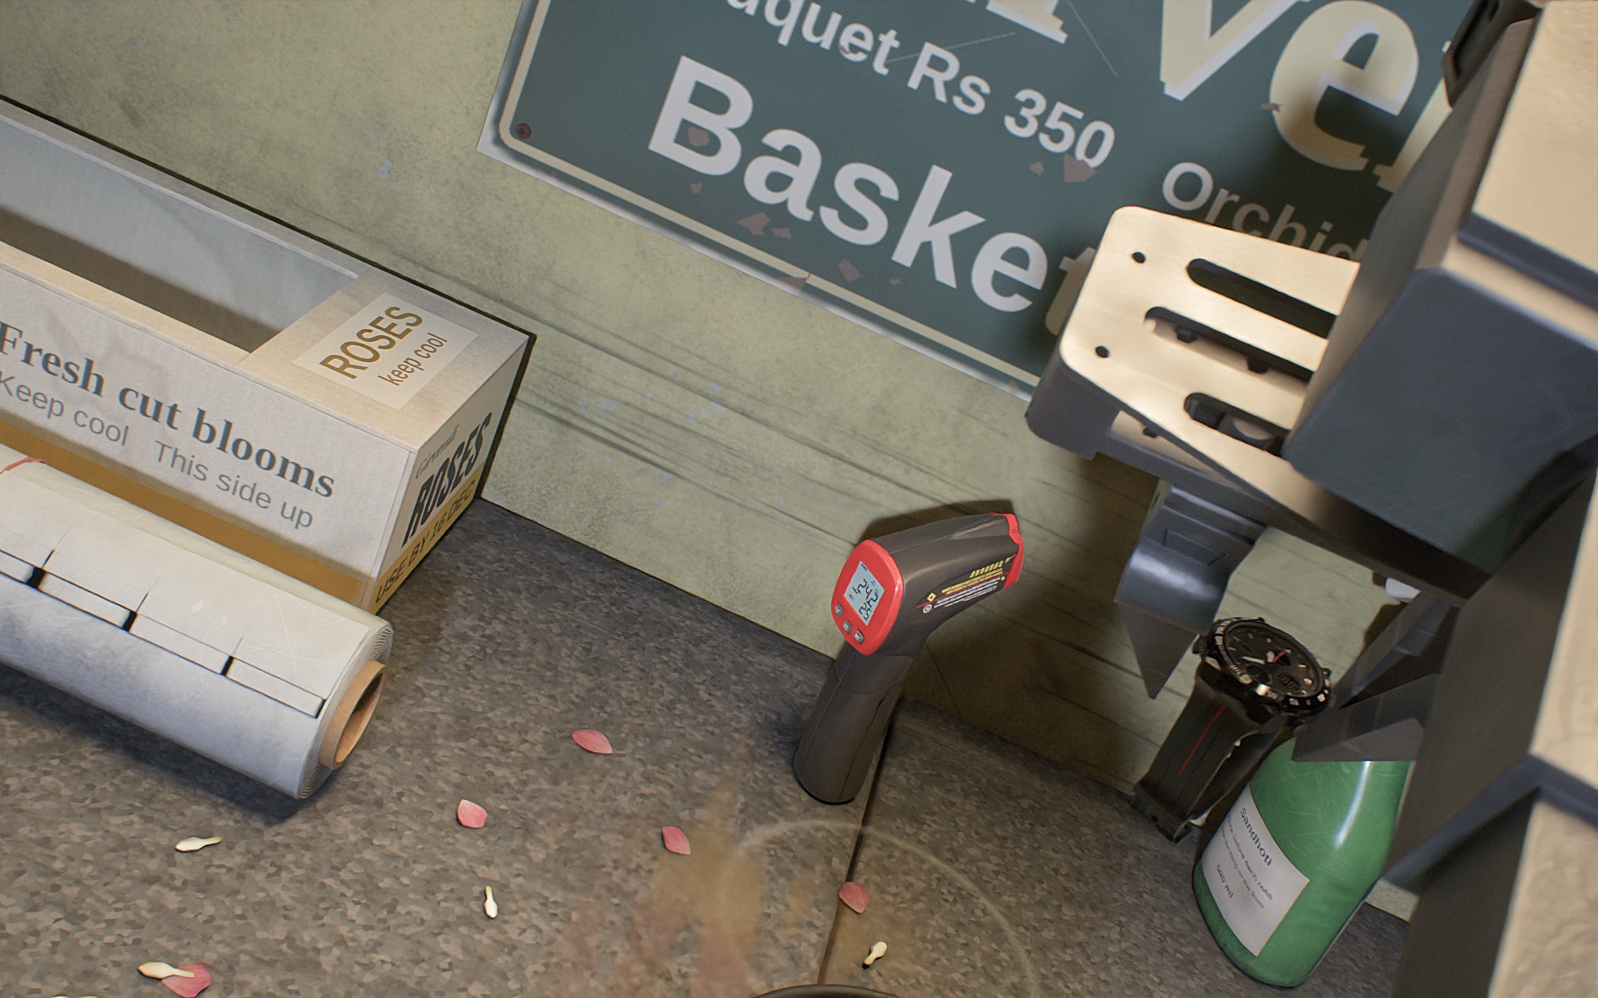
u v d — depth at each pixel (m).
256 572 0.657
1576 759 0.134
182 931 0.596
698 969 0.676
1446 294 0.159
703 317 0.854
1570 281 0.159
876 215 0.803
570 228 0.849
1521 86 0.171
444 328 0.816
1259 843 0.807
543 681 0.796
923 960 0.732
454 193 0.853
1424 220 0.170
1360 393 0.172
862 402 0.856
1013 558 0.761
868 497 0.876
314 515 0.736
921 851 0.796
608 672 0.822
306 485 0.731
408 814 0.687
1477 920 0.134
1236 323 0.316
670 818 0.747
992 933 0.765
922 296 0.814
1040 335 0.811
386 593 0.777
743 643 0.889
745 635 0.896
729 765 0.796
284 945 0.607
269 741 0.631
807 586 0.902
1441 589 0.293
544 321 0.871
